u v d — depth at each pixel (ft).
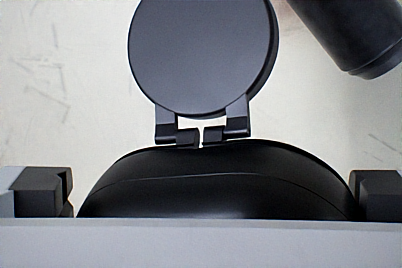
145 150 0.487
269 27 0.475
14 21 0.856
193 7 0.500
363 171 0.483
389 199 0.441
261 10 0.479
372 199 0.442
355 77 0.787
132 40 0.514
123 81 0.849
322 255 0.295
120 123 0.867
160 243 0.304
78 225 0.323
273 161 0.431
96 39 0.840
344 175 0.824
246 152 0.440
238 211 0.405
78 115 0.876
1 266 0.286
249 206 0.405
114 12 0.825
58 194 0.458
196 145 0.479
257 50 0.475
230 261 0.289
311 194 0.417
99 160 0.889
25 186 0.452
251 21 0.481
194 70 0.491
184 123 0.848
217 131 0.472
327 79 0.794
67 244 0.304
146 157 0.469
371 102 0.791
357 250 0.300
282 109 0.816
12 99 0.889
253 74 0.473
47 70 0.866
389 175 0.475
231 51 0.482
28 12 0.848
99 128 0.875
